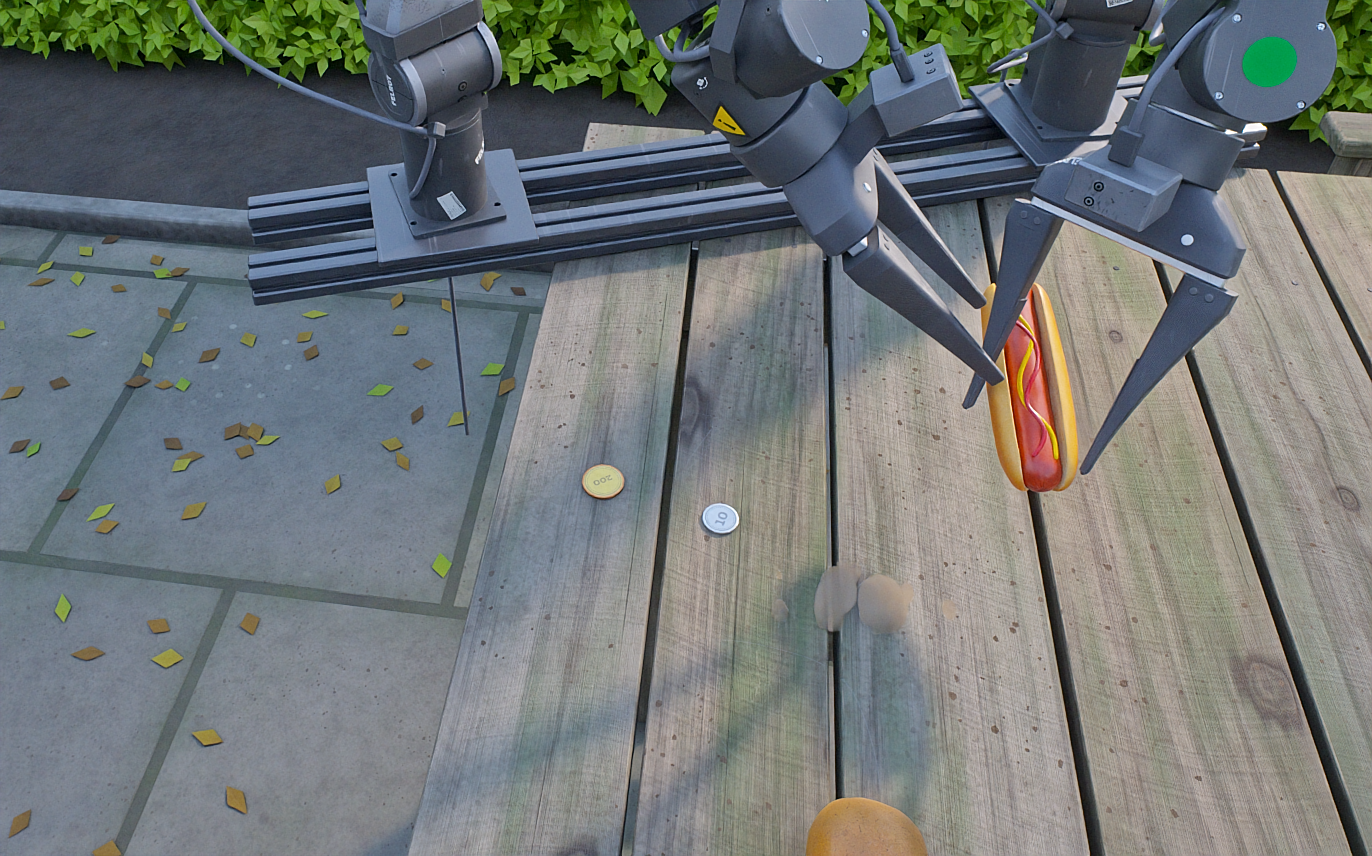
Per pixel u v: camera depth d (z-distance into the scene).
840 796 0.640
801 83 0.598
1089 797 0.635
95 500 1.733
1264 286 0.931
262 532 1.684
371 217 0.999
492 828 0.624
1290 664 0.697
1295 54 0.561
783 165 0.647
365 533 1.679
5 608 1.597
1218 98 0.574
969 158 1.015
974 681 0.682
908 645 0.700
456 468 1.765
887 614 0.715
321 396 1.882
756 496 0.785
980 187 1.014
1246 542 0.752
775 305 0.925
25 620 1.582
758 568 0.742
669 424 0.837
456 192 0.930
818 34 0.578
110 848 1.351
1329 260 0.954
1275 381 0.854
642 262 0.969
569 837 0.620
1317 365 0.865
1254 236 0.977
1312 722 0.667
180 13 2.406
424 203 0.940
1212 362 0.869
